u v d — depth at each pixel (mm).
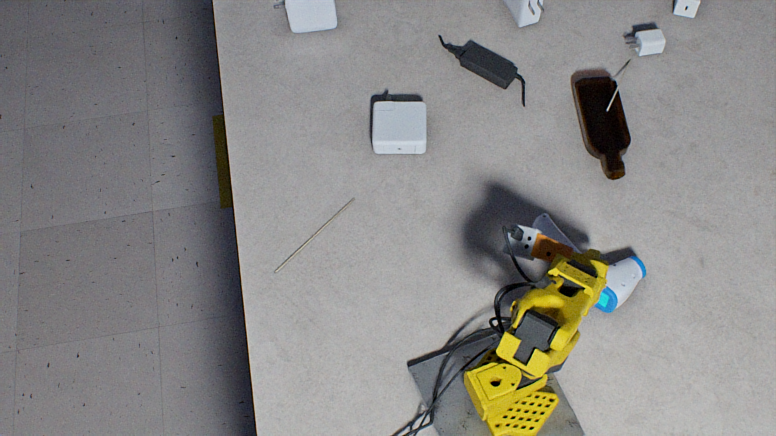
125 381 1972
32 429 1920
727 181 1258
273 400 1103
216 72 2406
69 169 2253
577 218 1229
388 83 1350
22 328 2037
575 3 1428
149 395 1955
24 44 2461
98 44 2459
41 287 2089
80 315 2052
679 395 1102
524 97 1320
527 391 1034
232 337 2022
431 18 1414
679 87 1342
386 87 1346
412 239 1215
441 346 1137
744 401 1098
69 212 2190
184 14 2511
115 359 1998
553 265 1029
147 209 2193
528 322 881
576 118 1314
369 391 1108
